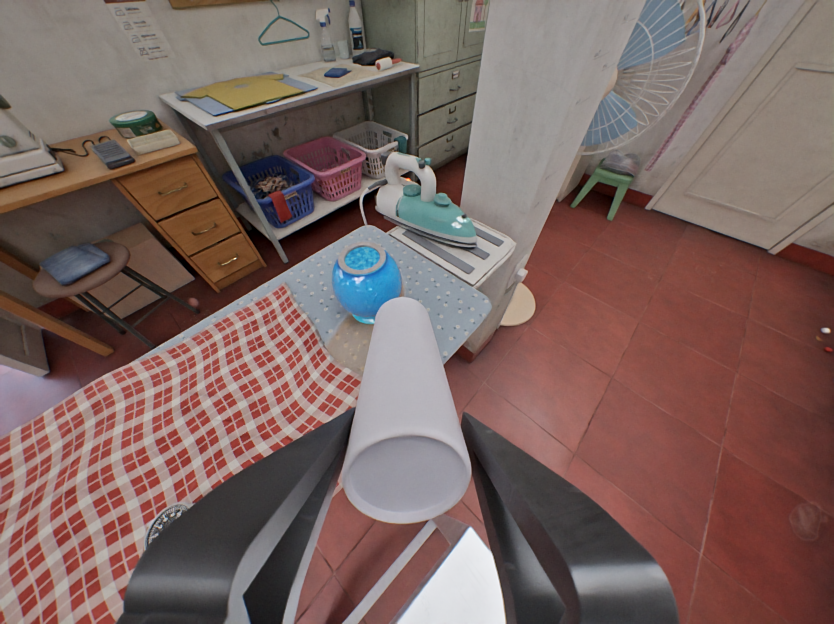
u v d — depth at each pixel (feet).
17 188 3.139
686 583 2.858
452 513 3.225
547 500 0.228
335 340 1.485
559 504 0.224
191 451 1.150
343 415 0.375
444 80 6.544
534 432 3.771
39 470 1.108
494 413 3.931
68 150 3.565
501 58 1.626
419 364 0.433
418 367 0.423
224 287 5.447
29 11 3.285
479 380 4.237
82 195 4.390
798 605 2.758
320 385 1.325
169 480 1.087
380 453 0.321
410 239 2.066
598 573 0.171
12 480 1.087
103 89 3.985
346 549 3.032
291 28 5.188
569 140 1.872
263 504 0.207
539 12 1.395
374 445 0.316
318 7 5.317
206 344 1.468
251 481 0.231
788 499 3.296
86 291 3.545
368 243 1.360
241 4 4.540
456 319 1.568
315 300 1.659
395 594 2.816
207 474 1.097
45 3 3.330
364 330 1.524
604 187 7.439
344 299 1.318
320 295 1.684
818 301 5.181
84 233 4.638
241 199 6.175
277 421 1.224
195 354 1.432
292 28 5.198
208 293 5.360
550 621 0.239
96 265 3.608
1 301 3.349
